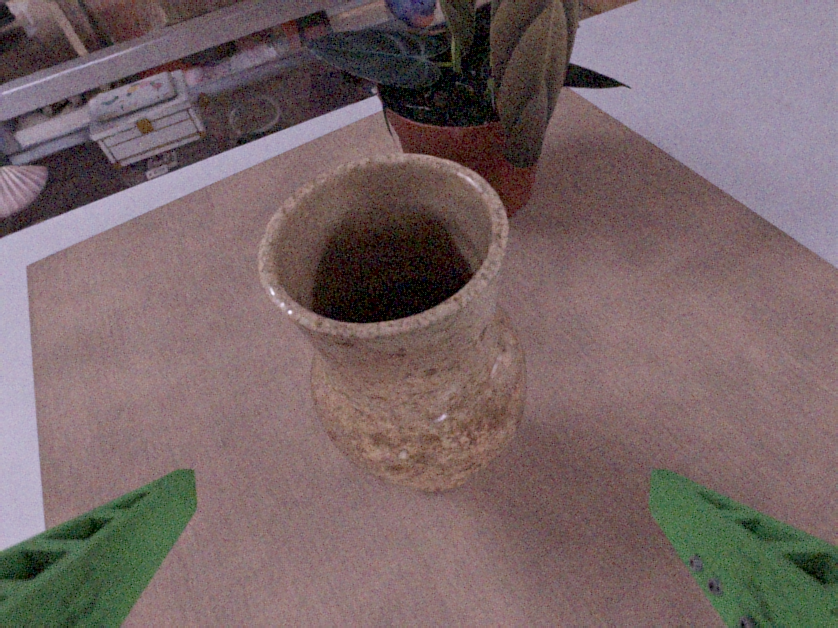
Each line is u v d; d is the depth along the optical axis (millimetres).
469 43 271
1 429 343
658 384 296
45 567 83
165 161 939
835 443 264
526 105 275
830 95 429
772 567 78
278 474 295
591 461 276
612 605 236
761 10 520
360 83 1029
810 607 70
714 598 94
